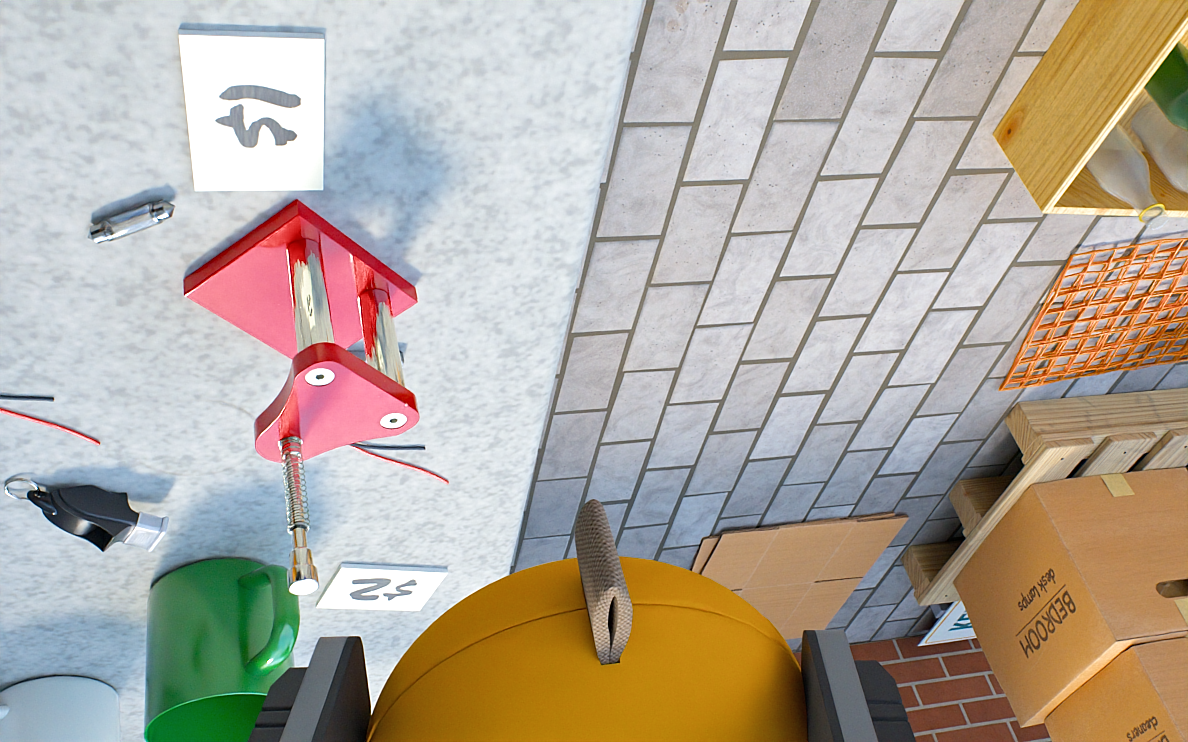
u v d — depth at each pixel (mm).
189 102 396
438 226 469
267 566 600
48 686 679
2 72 376
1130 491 2335
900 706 192
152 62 384
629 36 418
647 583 198
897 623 3084
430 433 580
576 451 2096
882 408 2208
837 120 1592
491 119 432
